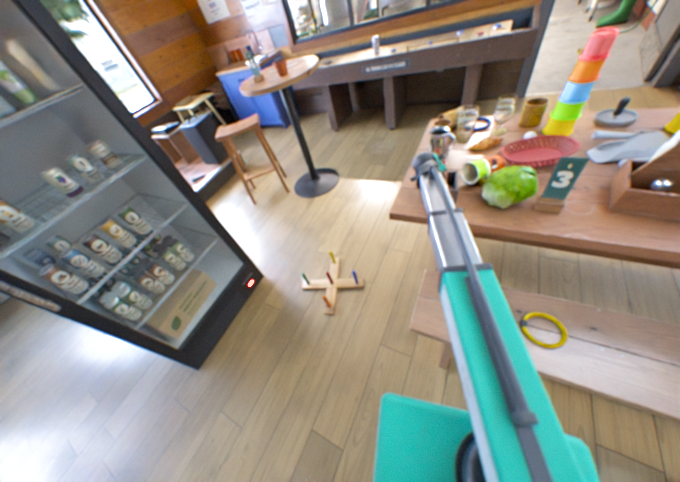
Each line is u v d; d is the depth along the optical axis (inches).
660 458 35.07
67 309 37.65
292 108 80.96
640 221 28.23
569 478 11.37
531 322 34.86
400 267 66.70
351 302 63.87
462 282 18.72
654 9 110.10
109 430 59.13
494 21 89.57
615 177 31.84
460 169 42.08
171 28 137.16
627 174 28.85
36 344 85.83
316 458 45.33
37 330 90.62
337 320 61.69
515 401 12.84
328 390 52.06
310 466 44.82
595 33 32.45
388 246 72.37
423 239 70.64
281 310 68.00
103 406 63.64
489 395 14.04
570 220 30.62
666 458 34.93
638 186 29.08
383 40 108.94
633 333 31.10
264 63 127.96
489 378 14.53
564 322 33.81
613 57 105.46
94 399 65.67
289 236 86.90
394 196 85.72
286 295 70.81
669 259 26.12
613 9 136.80
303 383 54.28
